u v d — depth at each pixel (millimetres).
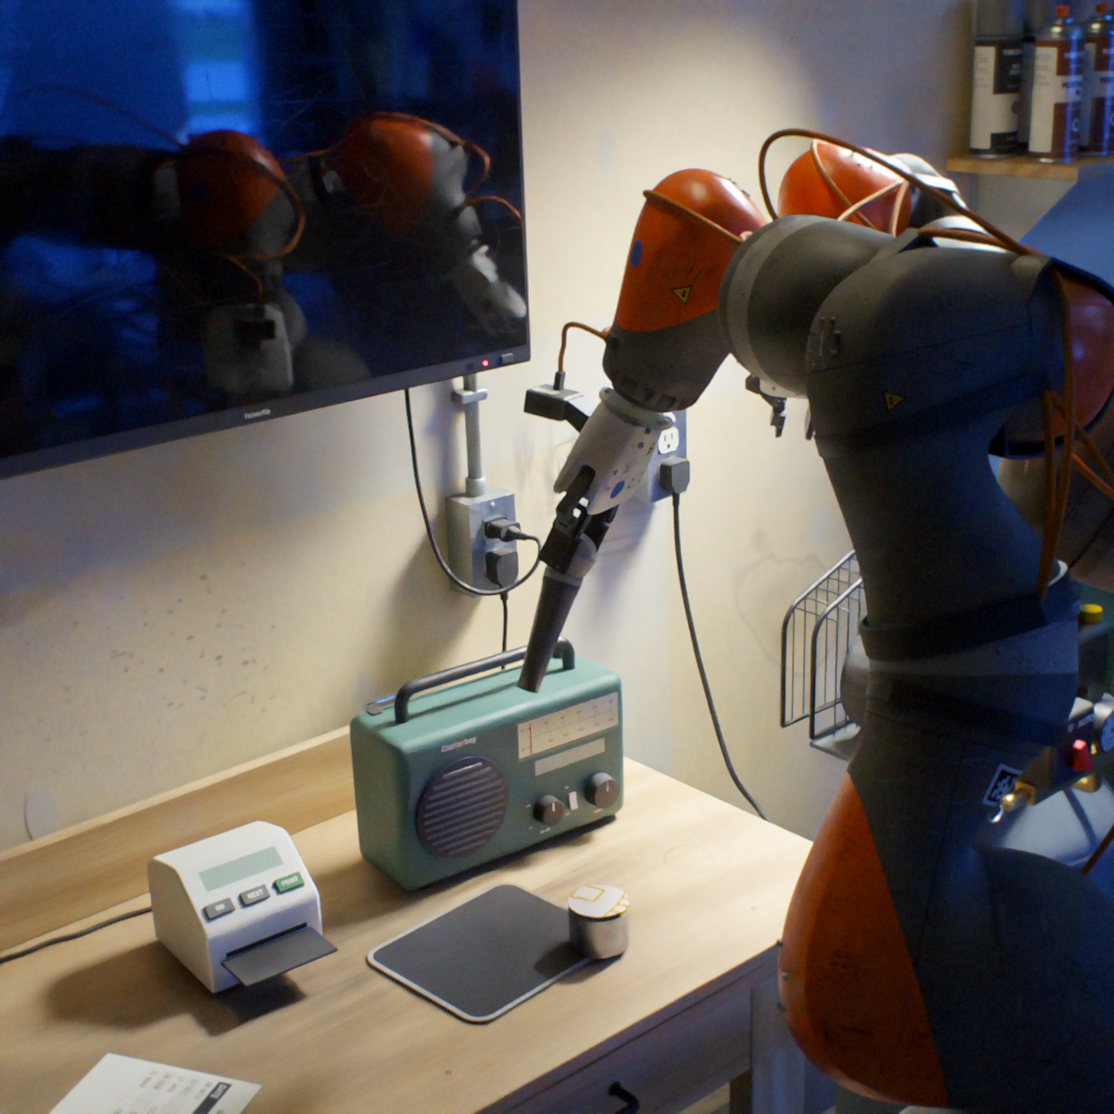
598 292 2072
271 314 1671
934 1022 1047
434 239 1779
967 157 2455
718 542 2328
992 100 2392
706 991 1618
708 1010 1627
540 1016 1571
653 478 2146
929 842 1063
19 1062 1534
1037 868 1094
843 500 1108
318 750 1918
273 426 1809
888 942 1059
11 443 1525
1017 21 2360
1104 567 1351
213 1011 1599
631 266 1465
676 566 2283
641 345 1469
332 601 1917
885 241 1235
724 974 1631
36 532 1659
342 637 1939
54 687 1713
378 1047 1535
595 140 2011
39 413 1536
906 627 1077
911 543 1071
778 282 1242
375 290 1745
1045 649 1068
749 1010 1737
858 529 1103
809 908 1098
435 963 1654
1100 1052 1054
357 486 1901
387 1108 1452
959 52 2419
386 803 1758
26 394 1523
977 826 1074
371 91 1685
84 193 1514
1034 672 1064
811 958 1087
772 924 1706
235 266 1632
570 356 2066
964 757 1062
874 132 2339
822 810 2639
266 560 1845
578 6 1946
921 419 1052
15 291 1494
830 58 2245
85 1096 1479
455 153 1770
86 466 1677
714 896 1761
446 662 2052
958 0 2390
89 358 1555
